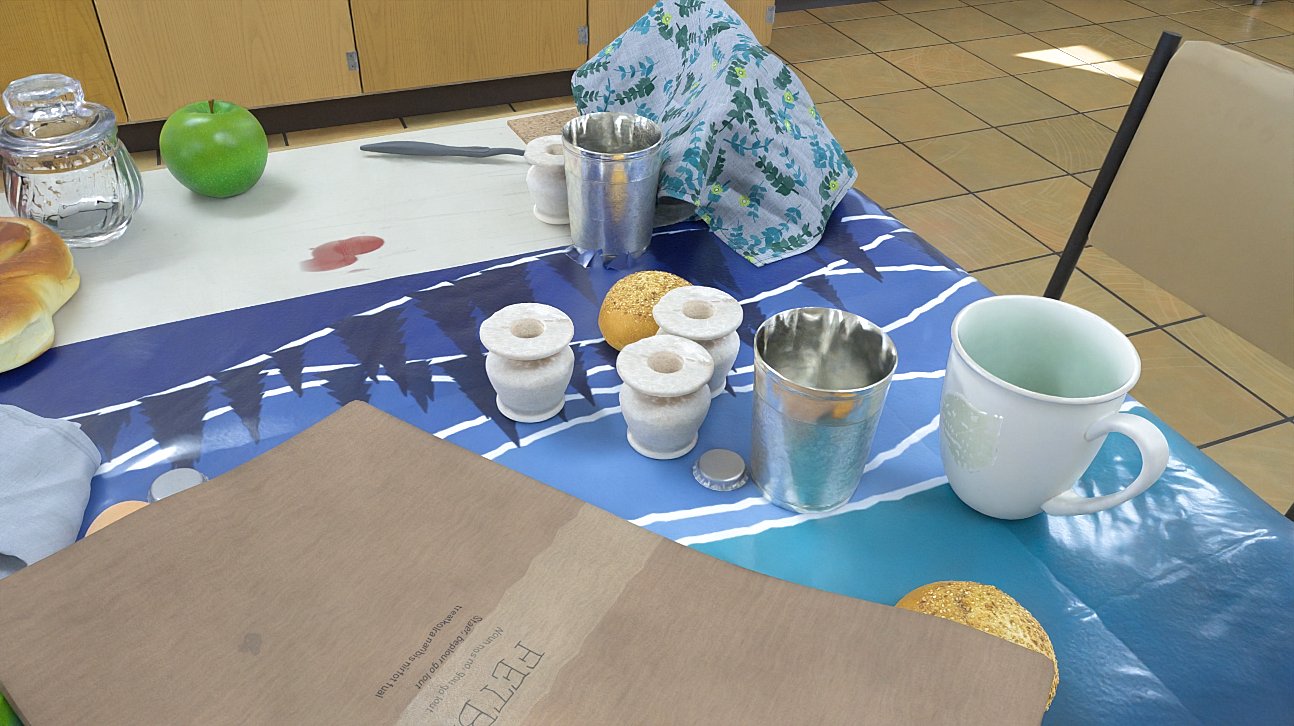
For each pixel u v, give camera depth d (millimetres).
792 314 536
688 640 465
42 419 563
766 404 508
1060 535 531
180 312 677
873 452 580
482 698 439
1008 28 3498
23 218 688
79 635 412
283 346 648
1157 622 485
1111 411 479
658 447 564
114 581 436
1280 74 897
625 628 471
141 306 682
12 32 2224
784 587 481
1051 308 531
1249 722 446
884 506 545
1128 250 1046
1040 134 2782
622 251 735
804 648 452
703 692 442
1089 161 2651
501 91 2825
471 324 673
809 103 794
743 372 638
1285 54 3359
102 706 402
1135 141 1026
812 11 3591
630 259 736
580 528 520
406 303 691
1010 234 2325
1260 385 1886
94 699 402
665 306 595
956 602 450
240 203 801
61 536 494
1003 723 407
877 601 493
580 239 738
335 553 499
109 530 448
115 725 401
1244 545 521
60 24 2250
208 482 506
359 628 466
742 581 489
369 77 2582
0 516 502
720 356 589
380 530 515
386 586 486
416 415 597
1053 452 486
